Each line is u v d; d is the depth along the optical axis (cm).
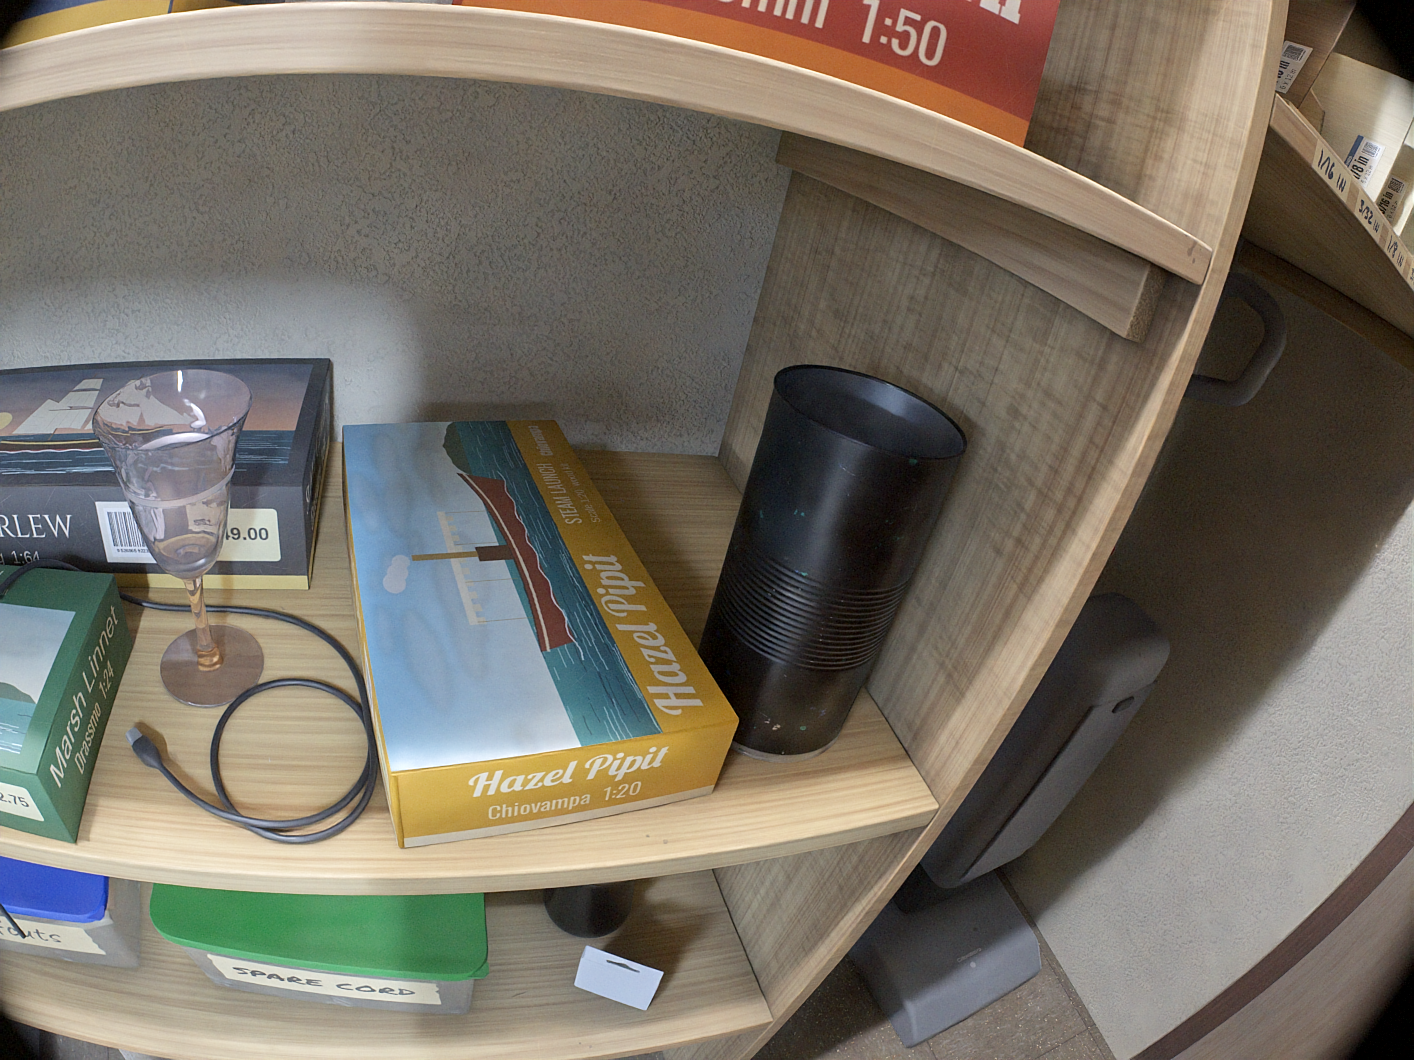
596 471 67.6
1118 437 31.8
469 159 54.2
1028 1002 102.5
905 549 36.9
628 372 69.3
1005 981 101.4
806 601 37.9
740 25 19.0
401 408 64.2
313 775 34.8
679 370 70.7
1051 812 95.4
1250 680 83.8
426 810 32.0
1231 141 23.4
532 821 35.5
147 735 32.7
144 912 50.1
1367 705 64.3
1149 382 29.9
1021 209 34.7
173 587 42.3
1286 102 23.5
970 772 41.5
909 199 43.5
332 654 42.2
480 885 33.5
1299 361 75.9
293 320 56.4
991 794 89.2
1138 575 105.3
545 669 37.5
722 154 60.2
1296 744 74.6
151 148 43.3
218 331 54.3
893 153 19.9
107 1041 37.2
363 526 43.5
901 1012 95.2
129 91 39.6
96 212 43.9
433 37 14.7
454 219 56.6
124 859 26.2
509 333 63.7
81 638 29.9
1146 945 92.9
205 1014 44.7
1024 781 85.2
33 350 47.2
